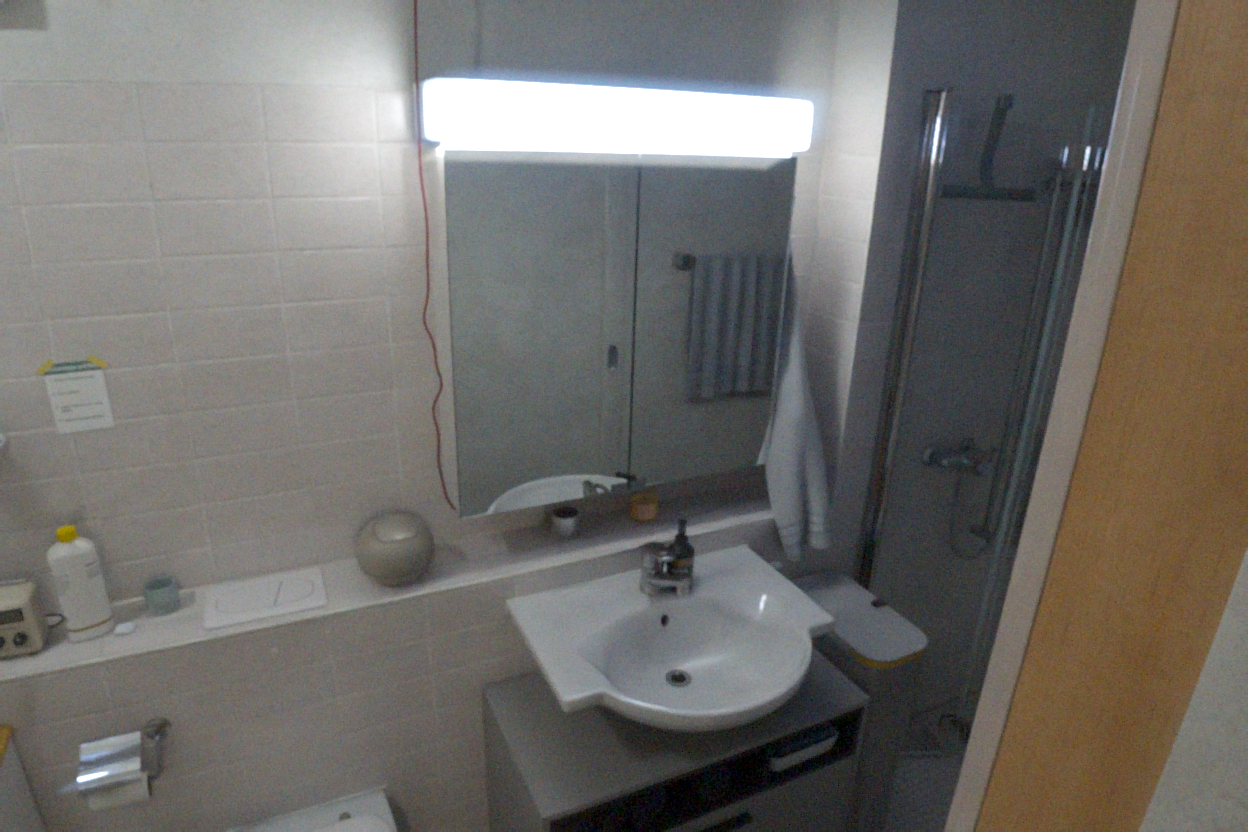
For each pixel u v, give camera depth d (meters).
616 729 1.623
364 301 1.540
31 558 1.414
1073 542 0.444
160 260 1.356
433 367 1.649
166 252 1.356
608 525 1.902
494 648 1.723
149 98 1.268
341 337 1.543
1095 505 0.429
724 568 1.854
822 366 2.027
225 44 1.293
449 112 1.338
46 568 1.432
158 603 1.491
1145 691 0.413
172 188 1.327
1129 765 0.425
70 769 1.384
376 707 1.637
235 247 1.404
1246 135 0.336
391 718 1.663
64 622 1.443
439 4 1.422
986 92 1.830
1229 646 0.331
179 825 1.521
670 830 1.575
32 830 1.327
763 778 1.658
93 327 1.341
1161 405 0.388
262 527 1.596
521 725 1.624
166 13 1.240
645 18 1.602
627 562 1.810
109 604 1.419
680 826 1.585
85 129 1.241
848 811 1.909
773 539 2.000
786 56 1.777
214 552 1.568
